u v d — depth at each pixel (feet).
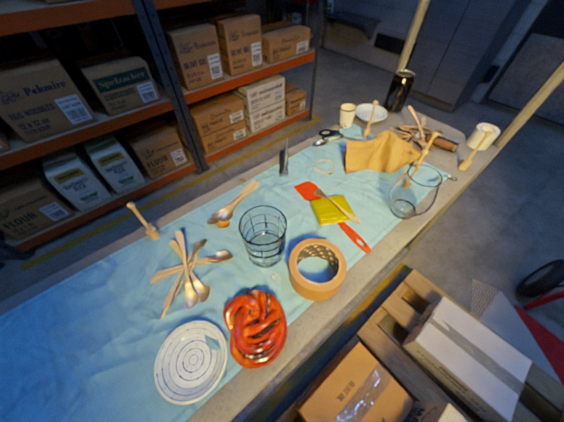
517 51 7.140
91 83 3.727
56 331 1.263
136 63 3.986
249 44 4.971
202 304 1.343
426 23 7.046
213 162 6.402
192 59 4.448
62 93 3.578
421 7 2.169
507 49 7.097
